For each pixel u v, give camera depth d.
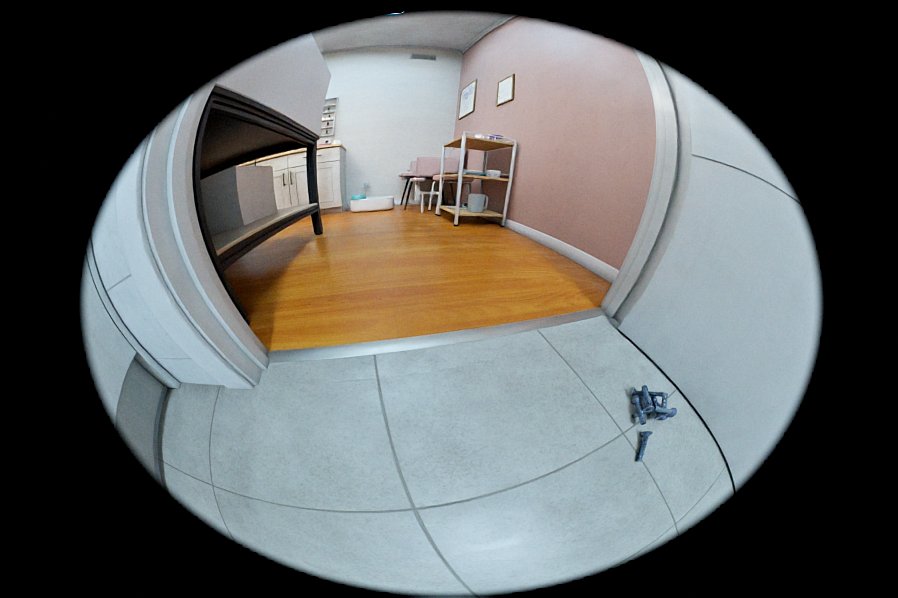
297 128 0.458
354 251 0.849
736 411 0.116
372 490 0.165
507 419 0.283
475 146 1.137
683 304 0.293
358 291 0.575
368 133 1.533
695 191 0.189
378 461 0.209
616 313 0.517
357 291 0.574
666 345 0.336
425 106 1.408
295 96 0.271
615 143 0.460
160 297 0.110
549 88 0.490
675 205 0.273
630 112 0.289
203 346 0.178
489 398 0.318
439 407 0.300
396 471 0.199
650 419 0.245
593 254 0.799
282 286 0.581
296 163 1.301
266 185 0.616
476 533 0.109
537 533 0.096
